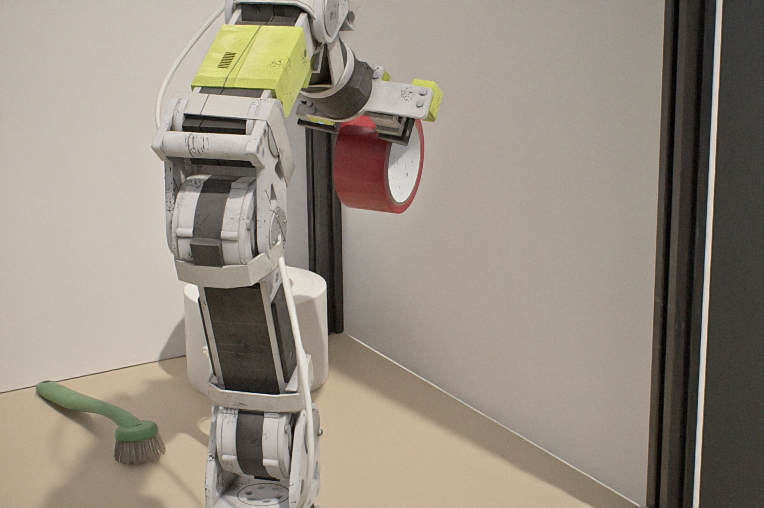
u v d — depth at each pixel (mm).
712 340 2603
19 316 1791
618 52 1439
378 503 1530
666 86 1344
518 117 1587
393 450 1644
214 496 1337
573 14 1486
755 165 2449
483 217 1669
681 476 1439
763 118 2417
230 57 1249
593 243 1515
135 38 1779
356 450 1645
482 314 1700
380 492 1552
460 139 1683
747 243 2492
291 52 1246
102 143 1790
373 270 1886
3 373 1797
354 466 1609
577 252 1539
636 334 1481
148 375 1847
